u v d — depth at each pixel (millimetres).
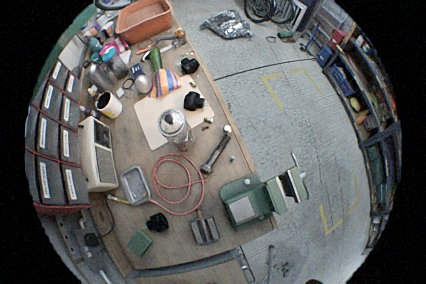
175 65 646
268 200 420
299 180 406
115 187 514
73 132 327
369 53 699
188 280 435
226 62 1688
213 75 1650
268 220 511
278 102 1575
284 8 1619
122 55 655
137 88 566
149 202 530
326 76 1672
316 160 1444
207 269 448
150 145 568
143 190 535
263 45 1759
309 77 1656
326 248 1218
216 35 1801
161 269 515
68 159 318
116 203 527
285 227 1317
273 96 1590
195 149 567
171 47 667
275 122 1530
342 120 1535
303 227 1305
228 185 526
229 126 543
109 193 535
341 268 1077
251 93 1598
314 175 1413
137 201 523
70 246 224
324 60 1537
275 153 1468
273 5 1382
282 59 1708
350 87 1312
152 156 564
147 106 601
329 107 1570
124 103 613
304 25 1687
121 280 355
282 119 1537
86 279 176
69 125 330
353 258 1079
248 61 1692
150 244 481
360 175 1381
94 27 561
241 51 1728
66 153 266
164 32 707
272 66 1679
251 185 524
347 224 1259
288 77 1647
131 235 501
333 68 1458
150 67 649
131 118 597
